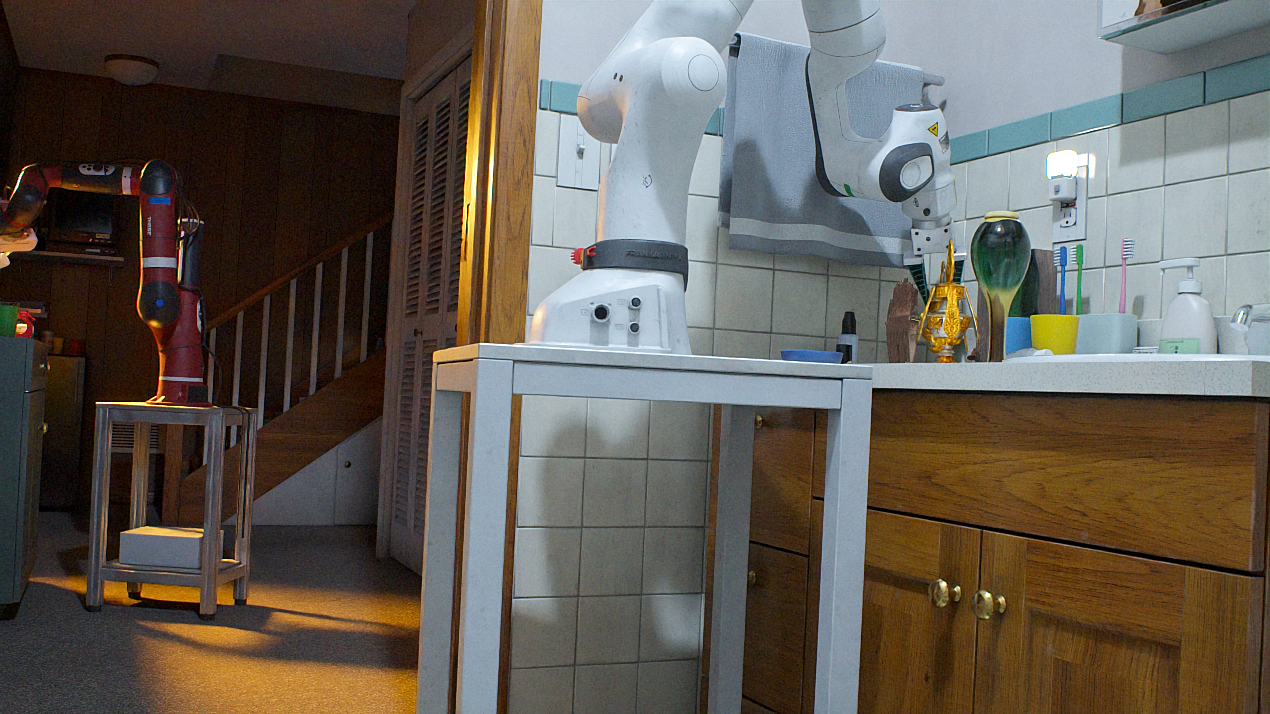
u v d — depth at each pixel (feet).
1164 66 5.600
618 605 6.295
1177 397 3.597
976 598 4.137
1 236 12.094
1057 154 6.083
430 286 15.855
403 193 17.077
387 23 18.001
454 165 14.843
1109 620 3.711
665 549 6.411
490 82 6.188
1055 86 6.273
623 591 6.308
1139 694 3.585
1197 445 3.445
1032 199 6.380
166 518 19.384
